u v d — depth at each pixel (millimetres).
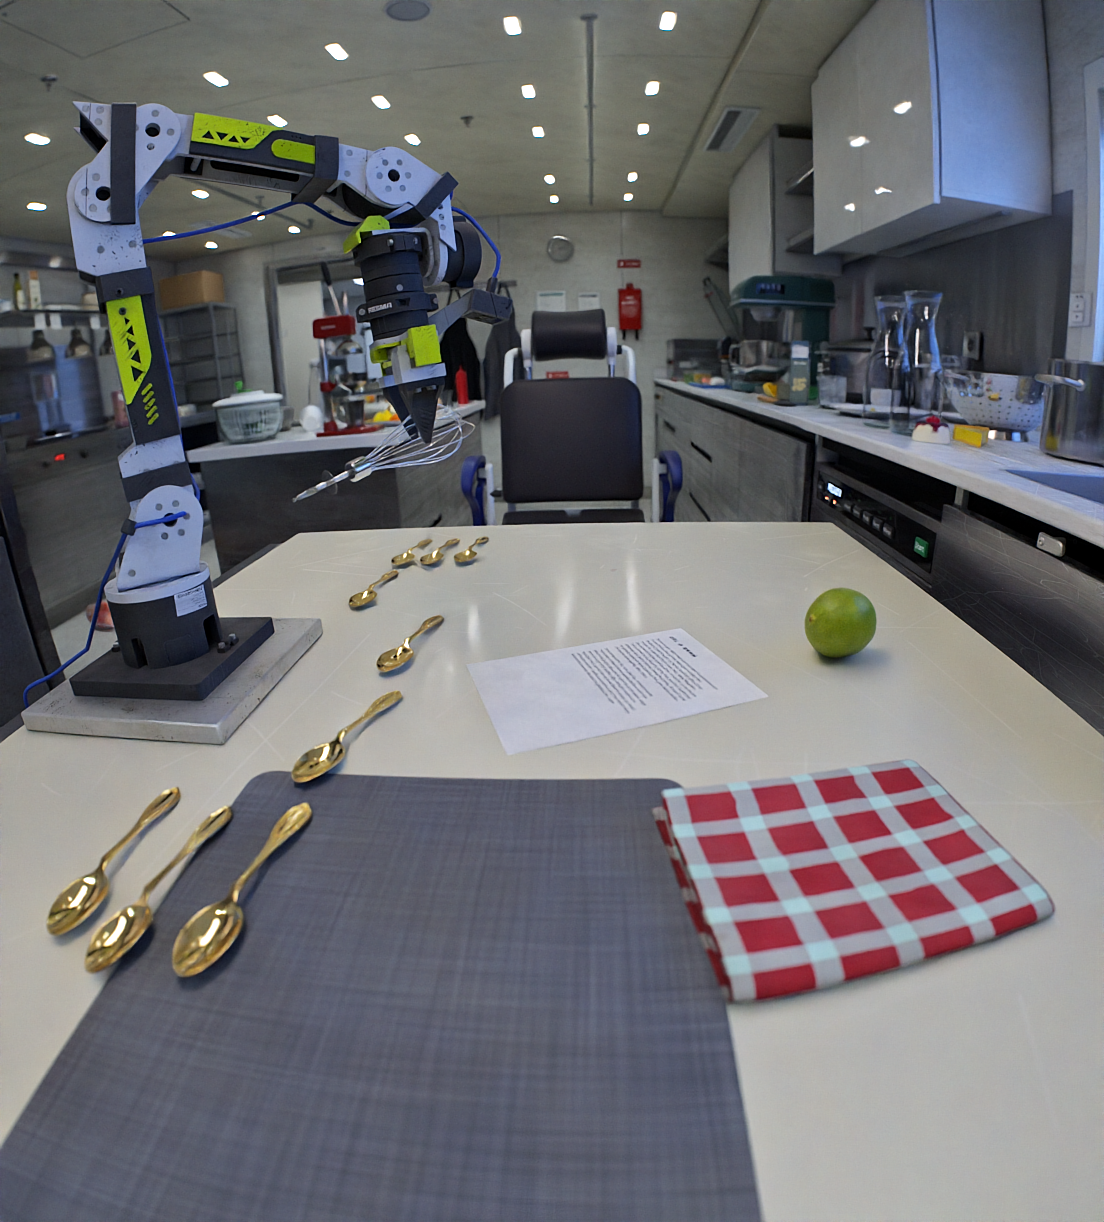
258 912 291
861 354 1727
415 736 454
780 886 296
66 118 1647
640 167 3191
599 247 4319
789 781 368
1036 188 1159
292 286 5588
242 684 493
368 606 704
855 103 1493
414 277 549
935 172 1177
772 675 523
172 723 436
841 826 333
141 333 418
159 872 299
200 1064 209
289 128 2252
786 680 513
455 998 250
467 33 1646
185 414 4030
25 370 3008
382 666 550
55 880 299
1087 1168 146
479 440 3653
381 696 504
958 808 333
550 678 532
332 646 604
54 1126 169
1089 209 1051
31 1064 193
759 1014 237
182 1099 193
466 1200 169
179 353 4610
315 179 465
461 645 599
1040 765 376
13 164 1861
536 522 2015
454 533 991
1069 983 222
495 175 3278
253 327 4589
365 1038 229
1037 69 1045
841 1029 225
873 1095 195
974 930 252
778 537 921
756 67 1801
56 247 3114
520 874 322
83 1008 226
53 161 1968
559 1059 222
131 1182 157
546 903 302
